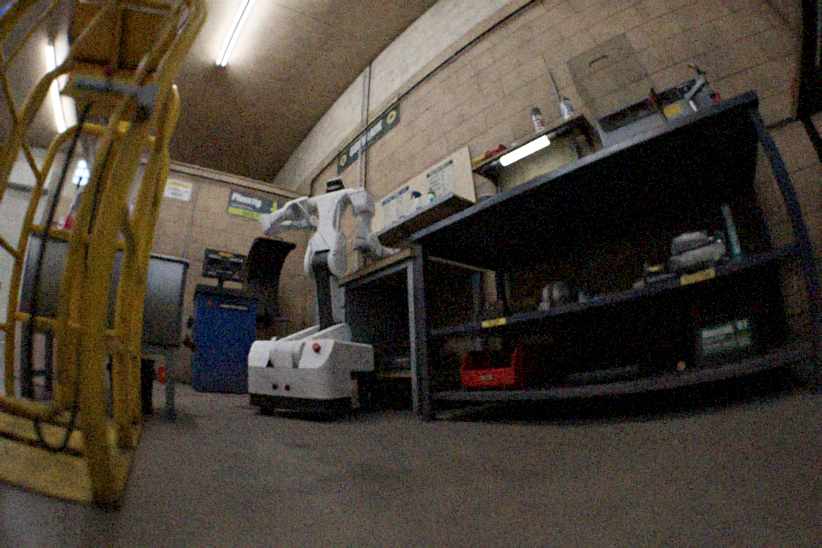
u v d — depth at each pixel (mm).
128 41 576
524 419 1252
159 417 1023
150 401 1068
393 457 825
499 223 1477
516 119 2142
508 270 1985
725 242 724
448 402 2178
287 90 4409
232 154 5737
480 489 544
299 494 518
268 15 3047
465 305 2290
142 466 472
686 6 1106
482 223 1473
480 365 1556
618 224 1488
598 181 1104
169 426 910
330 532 375
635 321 1412
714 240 760
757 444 326
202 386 2377
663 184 1083
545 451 743
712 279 716
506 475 607
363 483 608
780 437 292
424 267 1620
